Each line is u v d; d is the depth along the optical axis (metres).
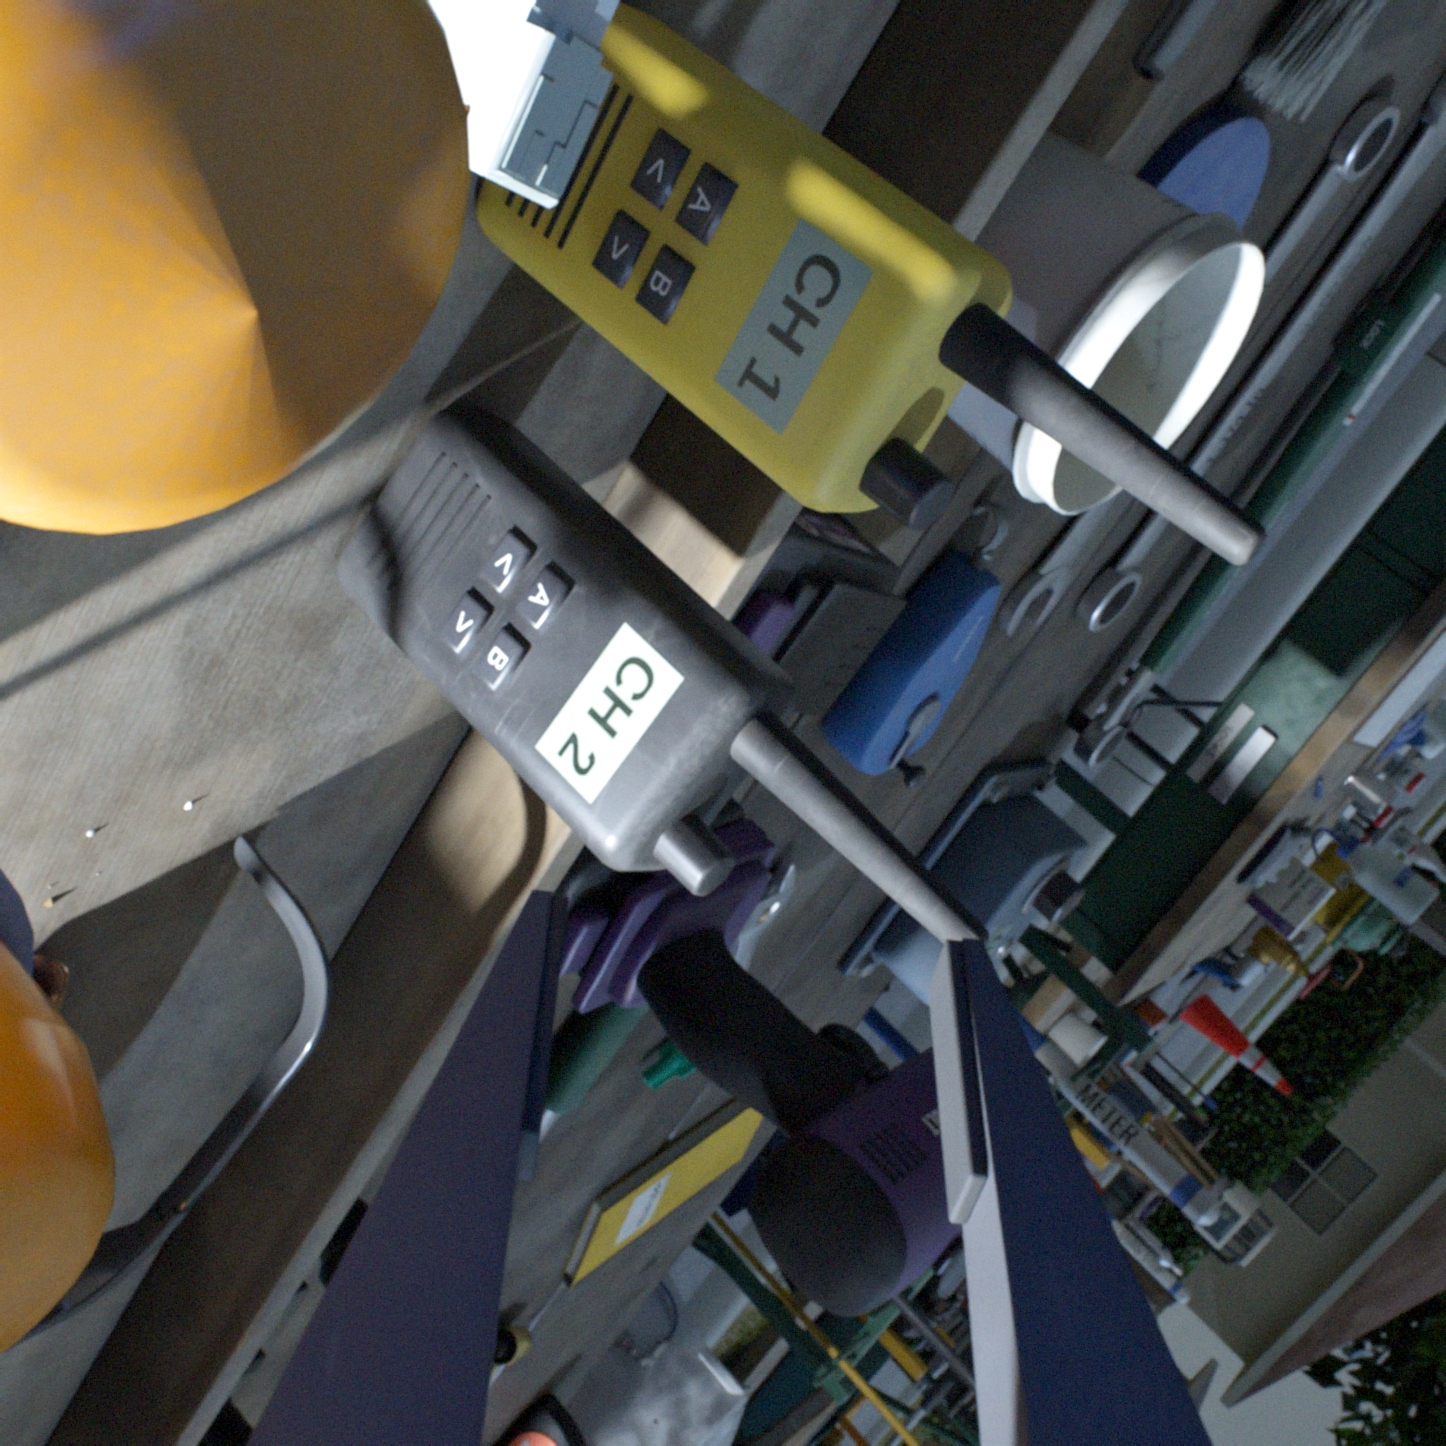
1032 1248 0.161
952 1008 0.185
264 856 0.472
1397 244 1.046
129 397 0.142
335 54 0.136
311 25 0.133
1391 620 2.220
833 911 1.141
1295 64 0.716
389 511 0.396
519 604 0.373
